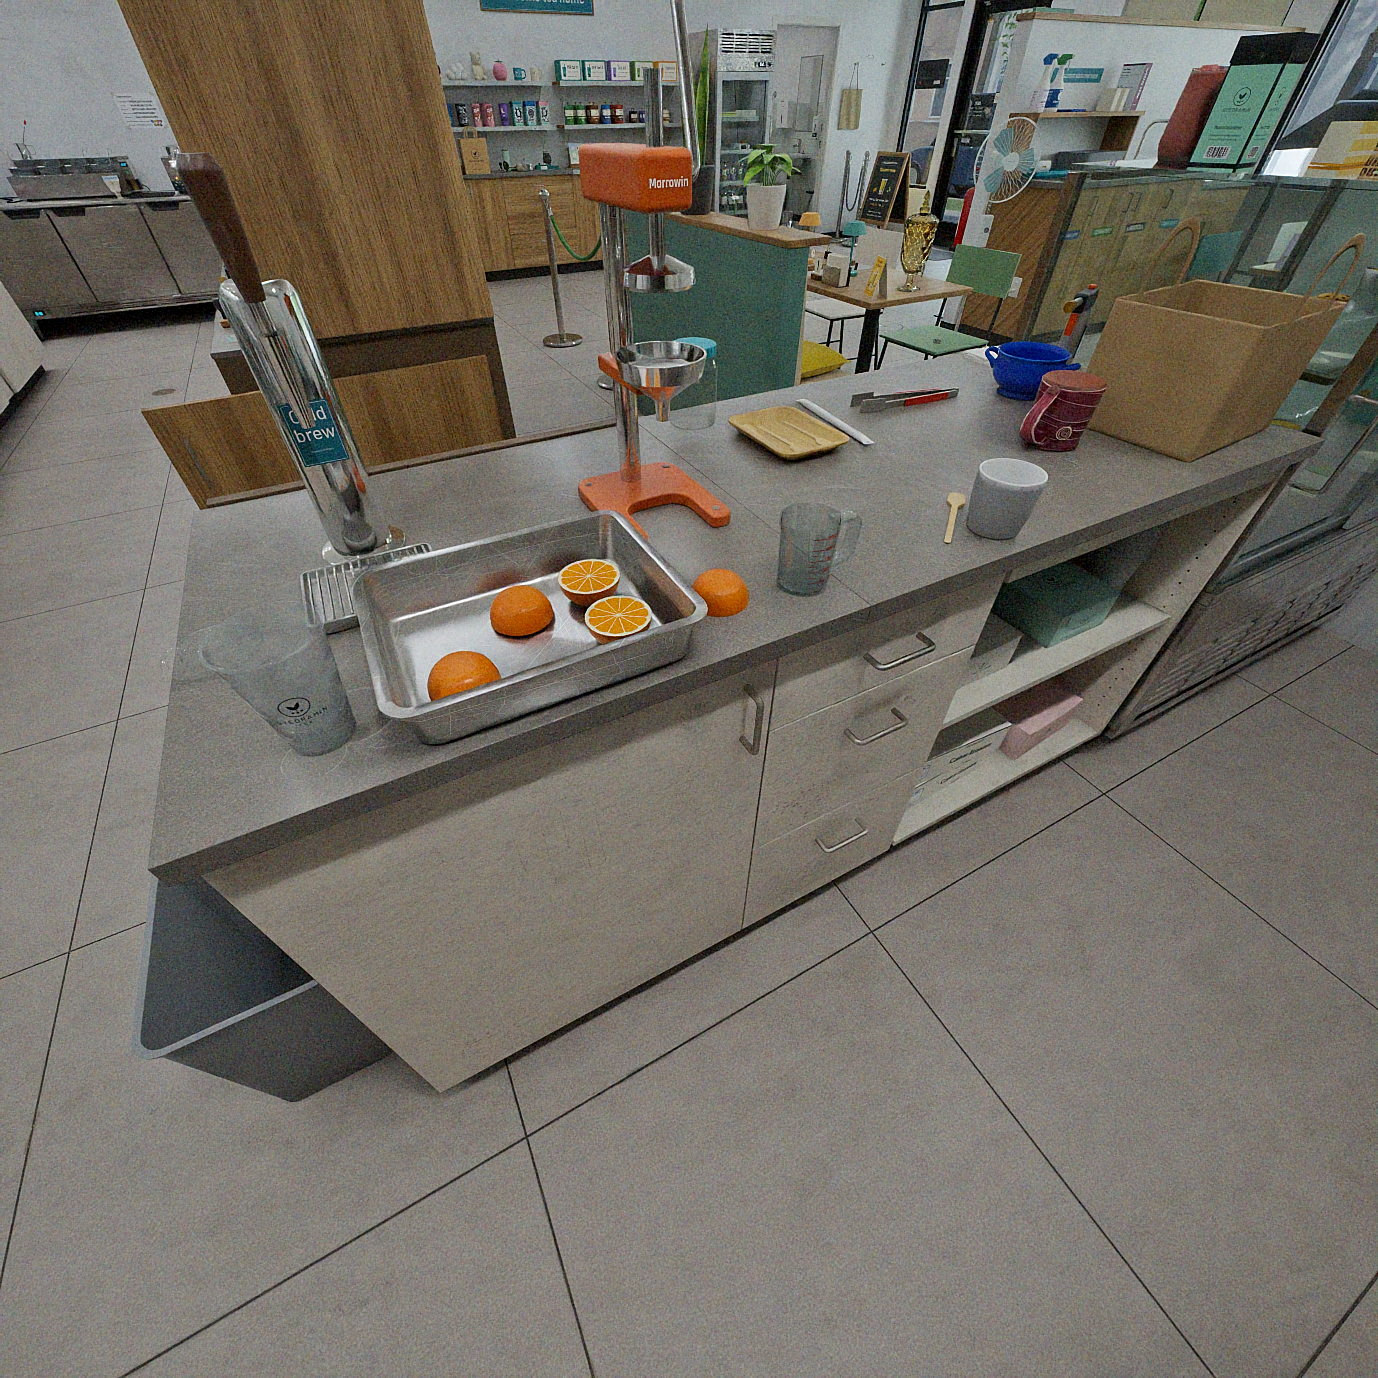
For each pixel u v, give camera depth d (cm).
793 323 232.8
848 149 786.2
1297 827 153.9
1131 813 157.5
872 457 103.9
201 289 525.0
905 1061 117.1
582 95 630.6
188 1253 98.4
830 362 269.2
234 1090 114.8
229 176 137.0
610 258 74.1
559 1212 101.6
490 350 180.8
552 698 60.0
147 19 121.9
